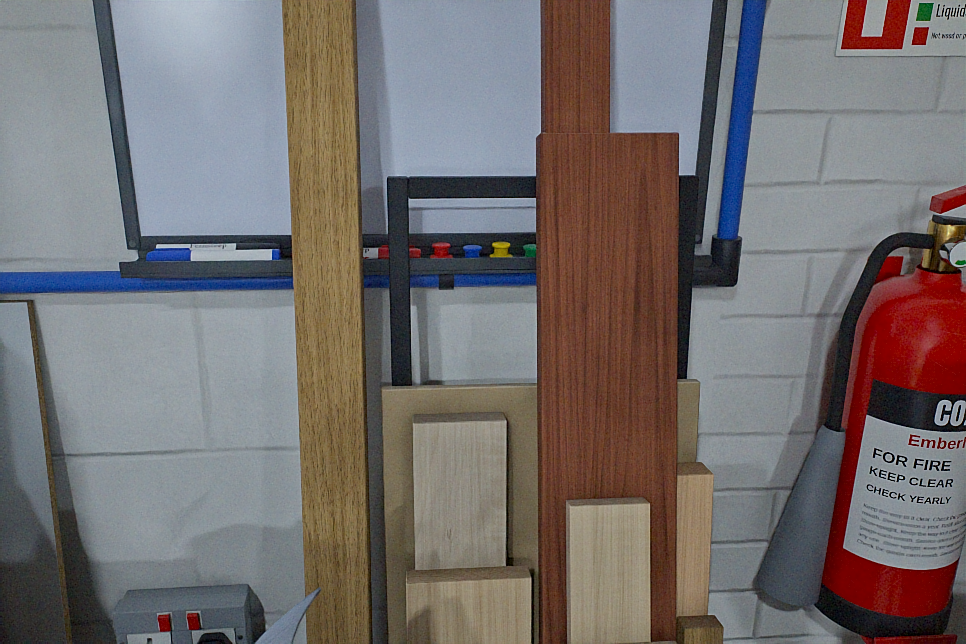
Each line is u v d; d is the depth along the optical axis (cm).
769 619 112.0
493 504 83.3
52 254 88.0
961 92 90.5
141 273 81.9
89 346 91.6
